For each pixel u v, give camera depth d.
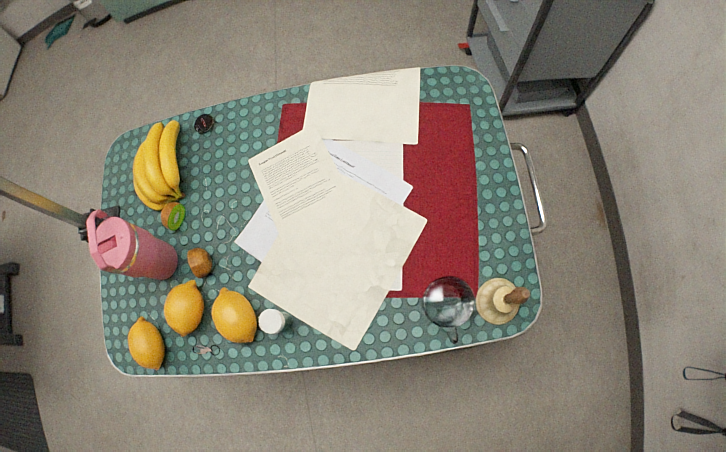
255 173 0.776
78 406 1.449
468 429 1.394
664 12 0.833
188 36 1.826
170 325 0.666
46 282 1.584
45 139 1.768
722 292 0.825
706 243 0.897
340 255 0.735
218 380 1.469
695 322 0.963
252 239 0.749
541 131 1.624
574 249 1.515
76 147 1.732
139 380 1.474
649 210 1.206
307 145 0.781
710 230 0.872
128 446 1.409
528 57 1.154
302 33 1.778
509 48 1.242
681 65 0.848
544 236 1.532
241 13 1.834
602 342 1.431
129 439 1.416
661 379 1.152
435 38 1.740
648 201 1.205
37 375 1.482
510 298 0.592
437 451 1.382
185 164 0.791
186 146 0.800
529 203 1.562
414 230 0.740
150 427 1.429
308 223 0.749
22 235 1.649
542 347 1.444
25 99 1.866
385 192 0.755
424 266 0.727
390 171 0.765
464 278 0.720
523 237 0.731
